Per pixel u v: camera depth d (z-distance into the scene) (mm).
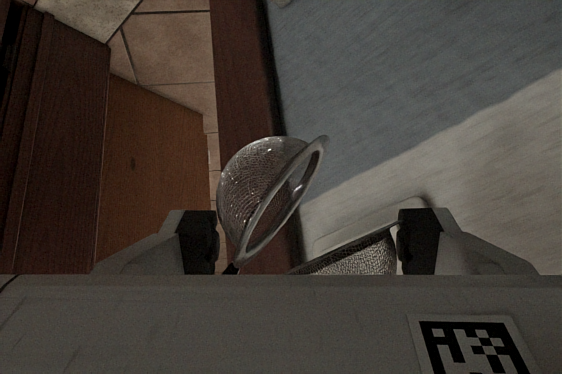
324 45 351
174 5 1395
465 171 243
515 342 78
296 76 365
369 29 322
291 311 87
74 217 1159
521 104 231
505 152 230
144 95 1683
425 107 271
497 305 86
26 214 1075
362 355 77
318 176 318
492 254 115
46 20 1343
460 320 83
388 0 316
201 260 137
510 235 218
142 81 1669
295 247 306
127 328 85
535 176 217
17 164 1099
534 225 211
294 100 359
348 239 261
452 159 250
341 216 294
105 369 76
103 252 1300
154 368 76
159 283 97
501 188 227
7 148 1109
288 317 86
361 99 309
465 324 82
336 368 75
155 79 1668
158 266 128
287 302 89
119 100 1584
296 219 322
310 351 78
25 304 92
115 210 1386
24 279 101
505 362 74
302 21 379
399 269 238
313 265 122
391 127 285
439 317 84
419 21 292
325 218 303
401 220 132
